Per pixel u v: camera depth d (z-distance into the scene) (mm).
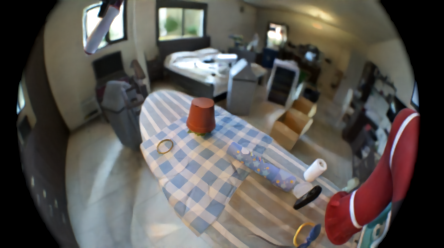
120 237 559
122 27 1450
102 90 1381
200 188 301
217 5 3106
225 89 2137
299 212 240
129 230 655
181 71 2477
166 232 745
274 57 4485
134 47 1820
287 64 2021
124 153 1312
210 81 1932
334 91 4275
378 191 72
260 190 303
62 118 1097
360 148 1183
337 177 1143
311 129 1932
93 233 428
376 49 955
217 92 2034
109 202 797
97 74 1475
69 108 1220
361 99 1845
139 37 1677
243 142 437
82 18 623
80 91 1334
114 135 1510
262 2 3154
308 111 1992
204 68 2353
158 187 1075
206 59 2634
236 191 301
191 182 312
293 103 2128
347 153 1464
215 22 3522
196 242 715
